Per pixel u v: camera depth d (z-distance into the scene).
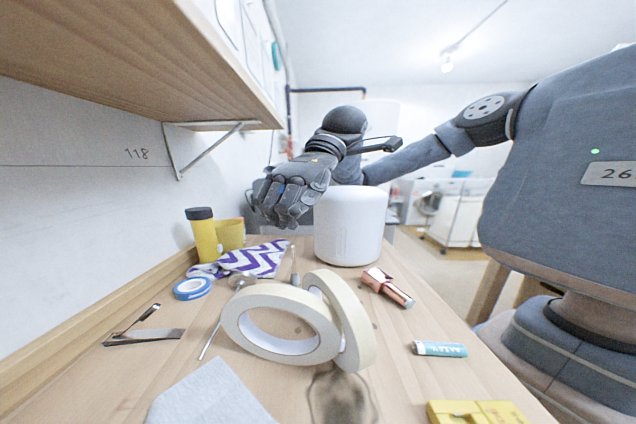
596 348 0.349
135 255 0.300
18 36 0.122
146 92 0.214
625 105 0.247
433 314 0.267
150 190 0.328
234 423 0.152
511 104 0.353
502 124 0.377
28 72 0.166
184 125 0.367
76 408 0.168
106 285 0.259
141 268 0.311
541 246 0.333
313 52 1.896
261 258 0.402
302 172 0.246
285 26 1.539
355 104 1.678
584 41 1.794
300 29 1.576
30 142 0.191
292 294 0.170
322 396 0.173
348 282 0.343
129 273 0.291
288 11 1.391
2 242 0.174
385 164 0.517
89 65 0.157
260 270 0.373
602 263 0.277
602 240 0.277
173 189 0.380
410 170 0.516
